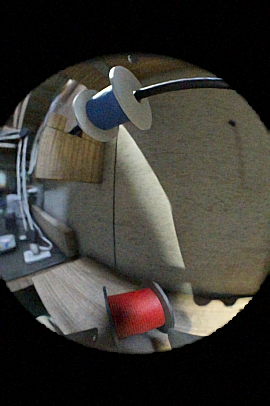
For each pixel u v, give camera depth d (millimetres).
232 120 79
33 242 204
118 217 192
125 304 69
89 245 251
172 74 103
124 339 53
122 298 77
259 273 62
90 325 67
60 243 275
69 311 80
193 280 126
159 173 149
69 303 94
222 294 94
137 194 169
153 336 57
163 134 139
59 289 115
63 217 326
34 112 1867
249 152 76
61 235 258
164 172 145
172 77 106
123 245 191
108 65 91
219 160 103
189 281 129
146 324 53
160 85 53
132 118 69
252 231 81
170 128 132
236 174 92
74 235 279
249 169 80
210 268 113
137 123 76
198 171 120
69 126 263
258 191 75
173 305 106
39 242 297
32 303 155
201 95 92
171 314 54
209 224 117
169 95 120
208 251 117
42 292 92
